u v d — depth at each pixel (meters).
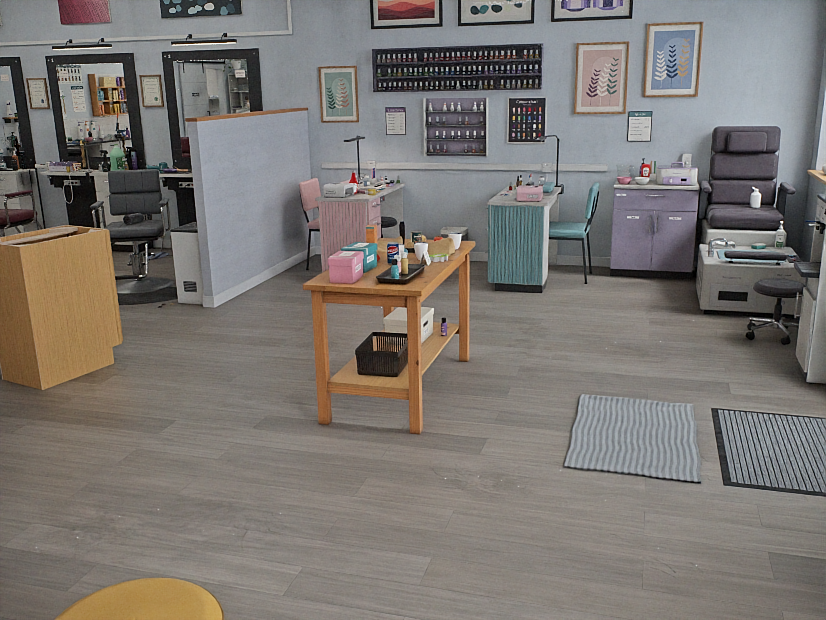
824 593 2.776
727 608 2.709
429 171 7.839
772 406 4.337
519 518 3.290
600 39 7.070
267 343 5.569
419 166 7.831
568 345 5.392
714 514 3.288
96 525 3.307
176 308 6.491
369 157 7.975
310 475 3.688
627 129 7.211
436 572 2.942
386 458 3.837
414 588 2.852
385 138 7.875
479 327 5.823
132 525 3.301
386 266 4.355
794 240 7.068
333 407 4.451
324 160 8.119
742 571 2.908
